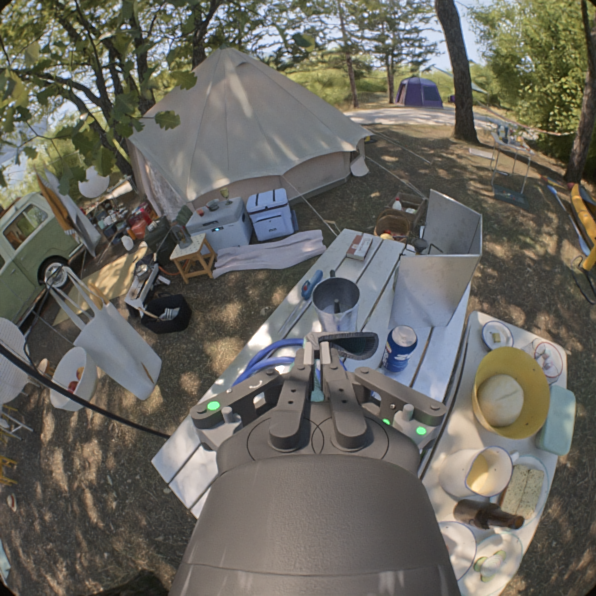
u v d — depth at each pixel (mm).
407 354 408
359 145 3086
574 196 1732
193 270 2262
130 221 3208
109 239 3346
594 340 846
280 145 2337
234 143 2325
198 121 2306
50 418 1281
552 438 281
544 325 1107
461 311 544
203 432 92
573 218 1749
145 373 975
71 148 7802
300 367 136
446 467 354
